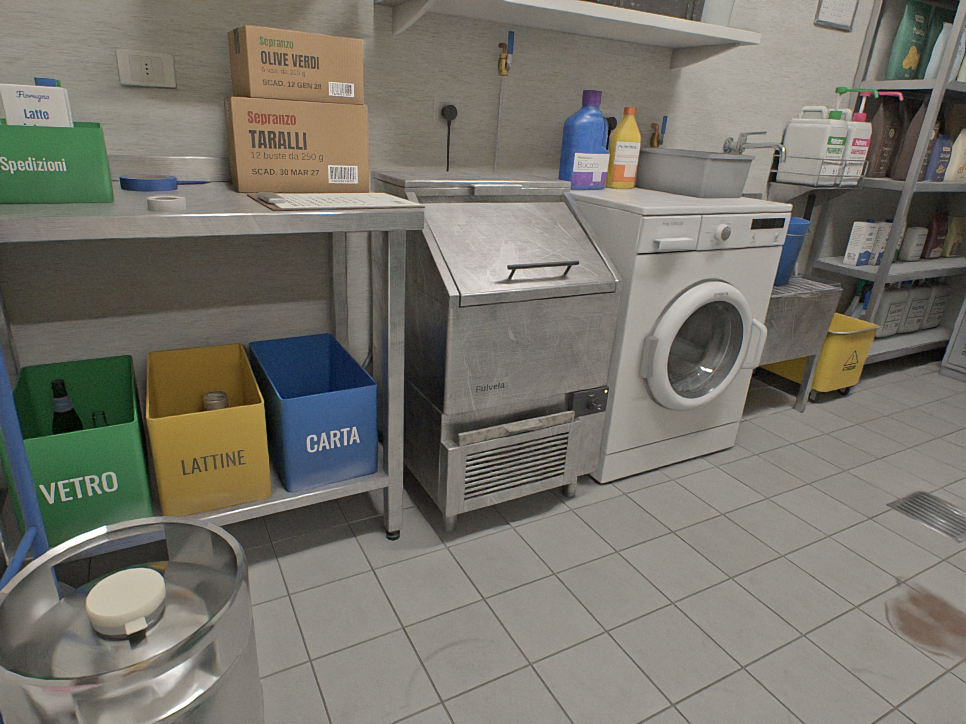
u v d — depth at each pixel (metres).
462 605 1.374
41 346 1.490
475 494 1.533
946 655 1.315
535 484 1.624
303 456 1.384
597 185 1.892
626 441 1.834
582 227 1.635
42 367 1.419
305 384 1.751
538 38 1.825
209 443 1.270
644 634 1.325
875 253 2.740
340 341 1.786
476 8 1.546
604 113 2.018
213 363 1.604
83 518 1.201
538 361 1.512
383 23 1.604
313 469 1.409
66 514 1.182
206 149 1.511
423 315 1.470
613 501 1.794
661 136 2.102
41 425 1.460
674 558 1.568
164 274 1.565
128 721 0.548
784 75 2.360
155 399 1.533
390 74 1.658
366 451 1.464
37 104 1.056
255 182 1.359
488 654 1.251
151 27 1.374
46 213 0.984
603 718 1.130
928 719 1.166
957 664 1.300
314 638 1.265
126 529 0.711
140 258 1.526
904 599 1.473
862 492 1.917
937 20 2.513
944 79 2.271
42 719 0.523
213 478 1.301
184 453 1.253
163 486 1.258
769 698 1.190
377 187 1.639
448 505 1.502
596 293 1.531
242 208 1.148
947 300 3.268
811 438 2.255
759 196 2.513
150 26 1.373
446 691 1.165
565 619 1.352
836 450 2.170
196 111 1.473
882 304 2.940
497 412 1.527
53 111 1.072
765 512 1.784
